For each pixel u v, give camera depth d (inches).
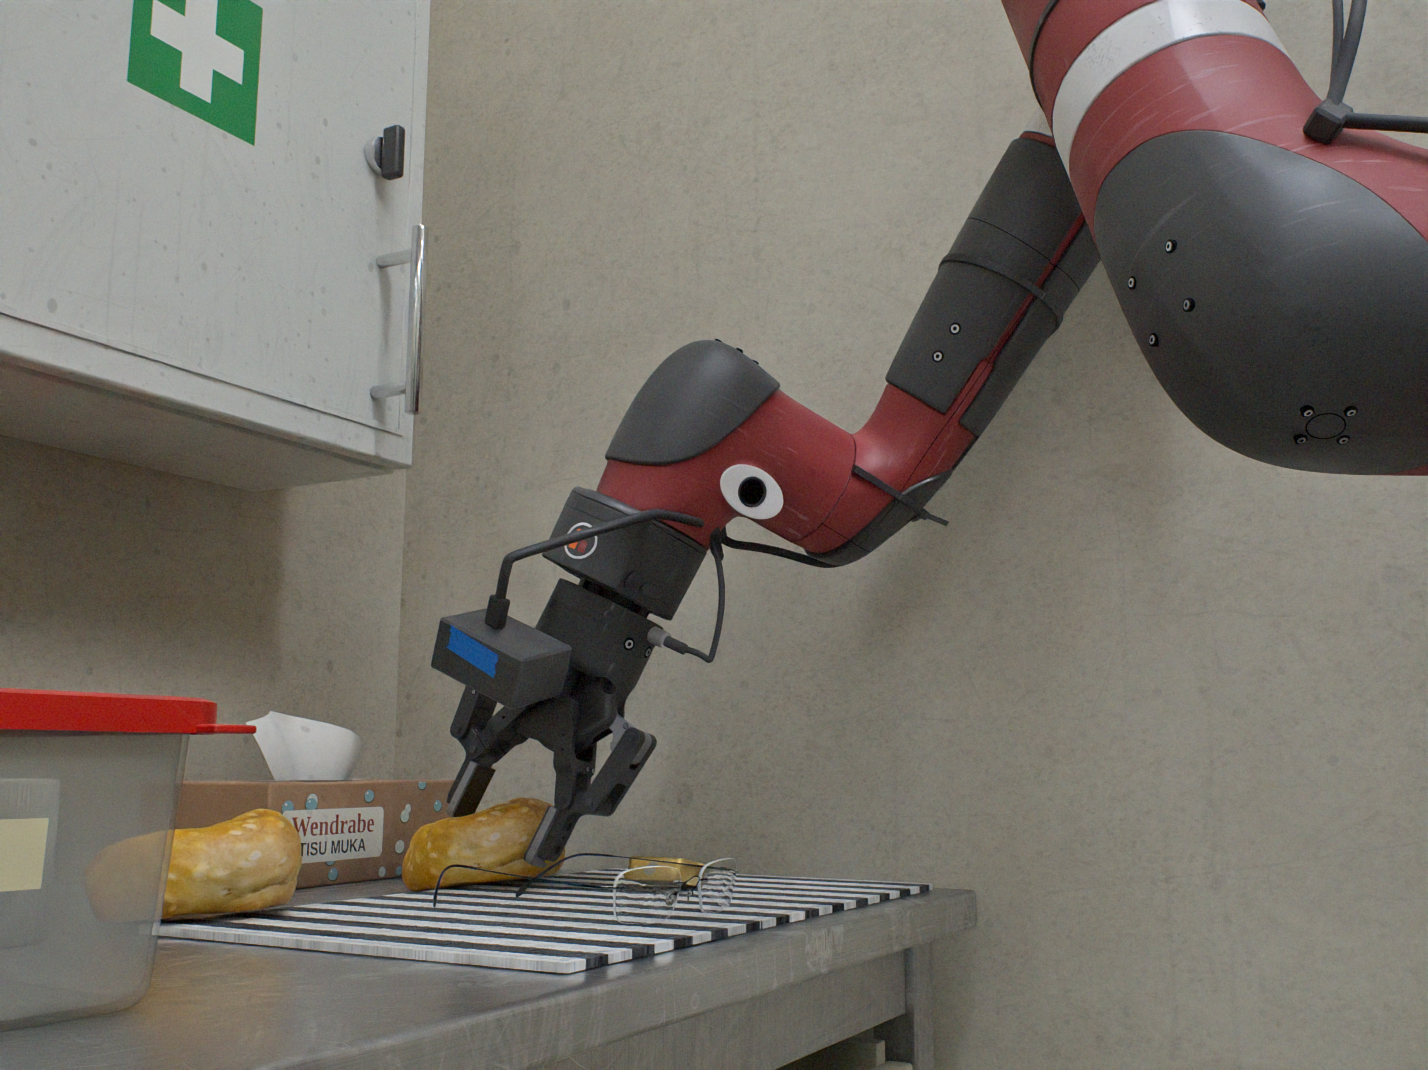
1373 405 20.11
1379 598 33.79
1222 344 20.59
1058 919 36.43
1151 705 36.06
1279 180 20.52
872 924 29.99
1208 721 35.31
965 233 35.76
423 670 48.29
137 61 32.79
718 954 24.05
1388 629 33.59
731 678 42.27
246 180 35.57
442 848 33.24
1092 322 38.35
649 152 46.77
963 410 35.51
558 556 32.82
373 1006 18.65
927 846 38.46
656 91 47.00
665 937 24.67
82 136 31.31
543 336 47.85
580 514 32.87
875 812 39.36
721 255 44.72
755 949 25.17
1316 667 34.26
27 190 29.97
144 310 32.45
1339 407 20.16
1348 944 33.02
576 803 33.26
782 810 40.78
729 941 25.58
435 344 50.27
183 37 34.07
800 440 34.73
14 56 29.94
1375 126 20.61
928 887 35.66
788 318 43.15
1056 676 37.39
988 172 40.55
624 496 33.69
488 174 50.21
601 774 33.01
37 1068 14.82
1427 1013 32.02
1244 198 20.65
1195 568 36.03
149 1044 16.10
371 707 47.56
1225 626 35.45
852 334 41.96
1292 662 34.55
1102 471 37.60
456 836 33.27
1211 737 35.22
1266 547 35.24
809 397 42.37
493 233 49.68
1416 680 33.14
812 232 43.18
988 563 38.80
